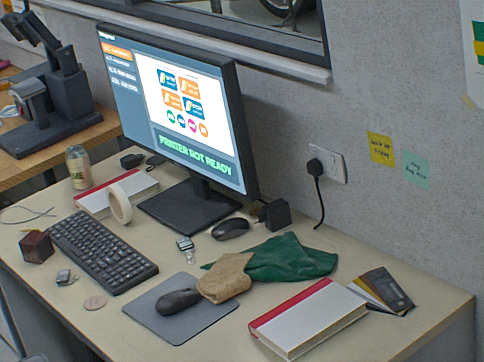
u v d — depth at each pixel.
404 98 1.788
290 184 2.290
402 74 1.761
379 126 1.893
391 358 1.740
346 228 2.165
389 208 1.988
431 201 1.856
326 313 1.856
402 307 1.852
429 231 1.904
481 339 1.909
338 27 1.861
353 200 2.090
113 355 1.914
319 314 1.858
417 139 1.809
